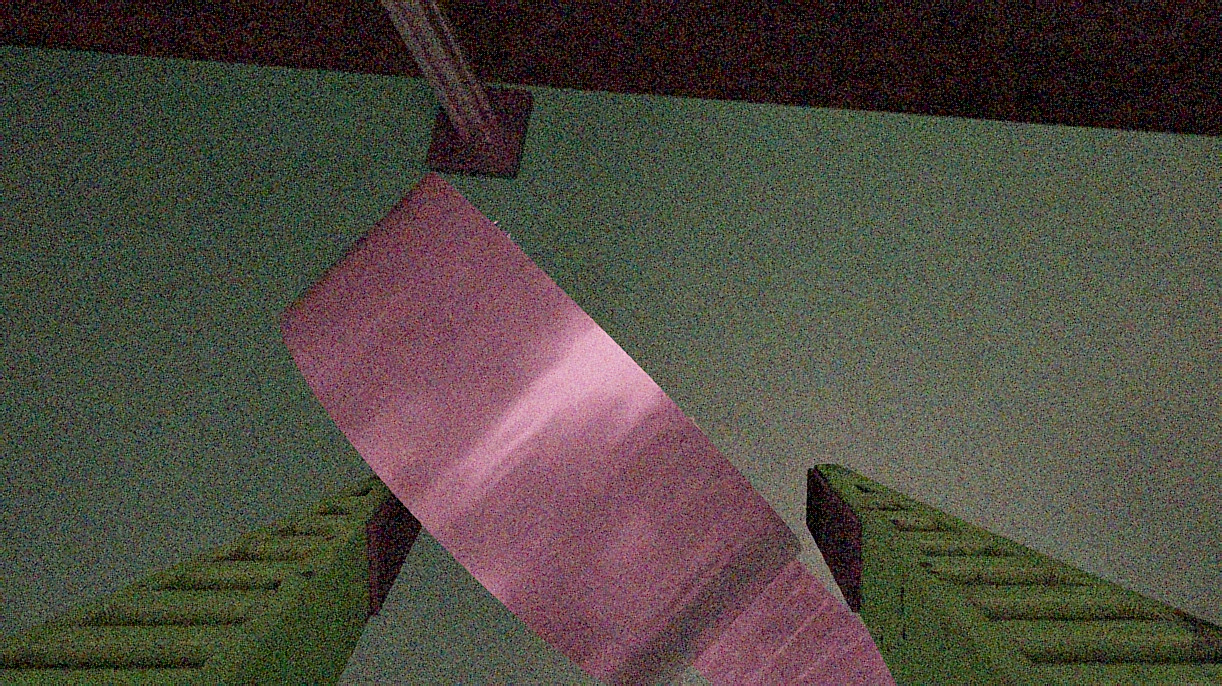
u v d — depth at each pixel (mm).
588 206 551
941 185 525
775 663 178
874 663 178
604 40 1573
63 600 521
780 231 530
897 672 93
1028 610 81
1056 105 1428
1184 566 450
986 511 470
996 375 490
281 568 91
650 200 547
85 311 576
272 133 597
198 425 542
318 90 602
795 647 178
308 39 1656
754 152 547
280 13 1682
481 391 102
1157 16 1450
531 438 101
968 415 485
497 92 570
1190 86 1408
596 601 104
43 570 528
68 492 541
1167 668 68
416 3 427
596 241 544
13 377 568
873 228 523
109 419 551
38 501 541
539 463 101
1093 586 84
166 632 76
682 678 465
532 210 555
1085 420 477
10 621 522
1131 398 477
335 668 94
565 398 102
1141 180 511
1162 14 1449
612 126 565
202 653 74
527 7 1614
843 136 543
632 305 529
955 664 77
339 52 1639
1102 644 73
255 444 534
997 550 95
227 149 598
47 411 558
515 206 558
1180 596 447
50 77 635
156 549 523
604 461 102
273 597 83
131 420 549
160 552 522
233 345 555
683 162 551
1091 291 496
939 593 82
